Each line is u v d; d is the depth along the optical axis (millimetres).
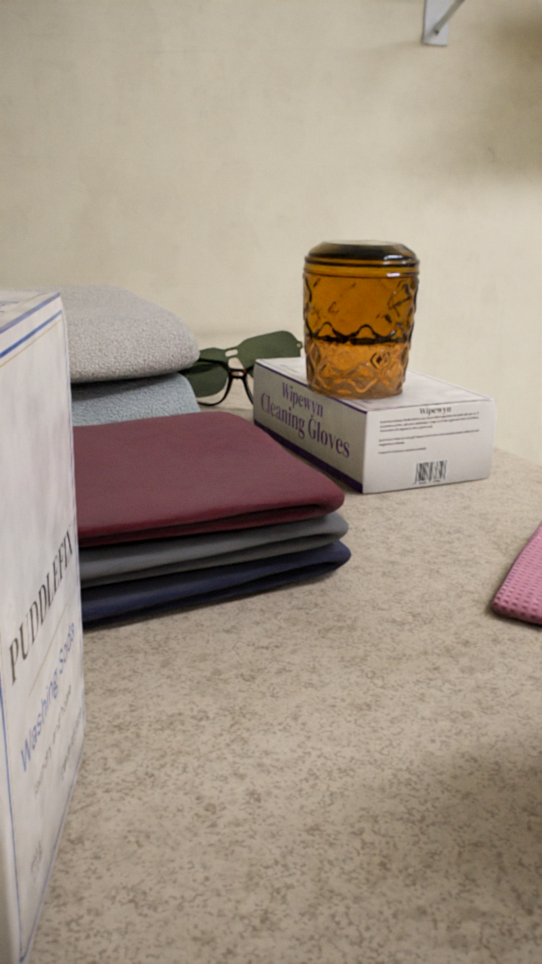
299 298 1229
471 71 1236
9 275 1062
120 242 1105
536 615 476
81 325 778
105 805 334
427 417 677
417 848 315
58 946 272
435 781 351
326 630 469
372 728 385
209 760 361
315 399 727
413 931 280
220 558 487
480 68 1241
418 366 1345
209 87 1094
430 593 515
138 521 460
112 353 762
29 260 1066
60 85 1024
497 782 352
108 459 578
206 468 562
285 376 776
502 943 276
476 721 392
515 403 1445
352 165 1204
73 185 1062
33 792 267
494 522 627
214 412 661
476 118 1262
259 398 833
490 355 1395
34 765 267
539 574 518
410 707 401
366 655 445
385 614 488
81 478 542
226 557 488
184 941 274
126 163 1080
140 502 485
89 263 1097
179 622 474
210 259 1160
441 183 1269
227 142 1124
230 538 487
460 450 699
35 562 263
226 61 1094
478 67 1239
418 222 1272
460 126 1255
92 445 601
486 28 1227
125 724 384
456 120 1249
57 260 1080
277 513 493
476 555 570
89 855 309
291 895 293
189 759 361
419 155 1241
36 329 265
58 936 275
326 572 529
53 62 1013
